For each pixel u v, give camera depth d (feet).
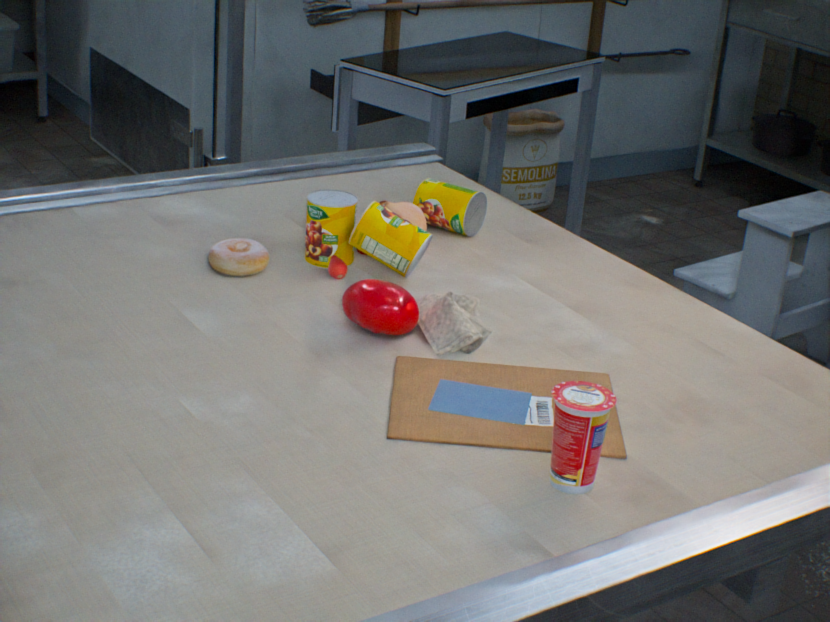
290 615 3.903
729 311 12.402
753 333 6.123
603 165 17.871
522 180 15.992
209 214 7.050
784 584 9.336
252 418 5.006
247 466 4.677
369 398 5.232
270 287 6.192
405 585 4.089
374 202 6.378
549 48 13.630
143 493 4.459
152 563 4.090
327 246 6.414
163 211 7.040
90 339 5.529
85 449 4.696
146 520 4.309
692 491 4.748
